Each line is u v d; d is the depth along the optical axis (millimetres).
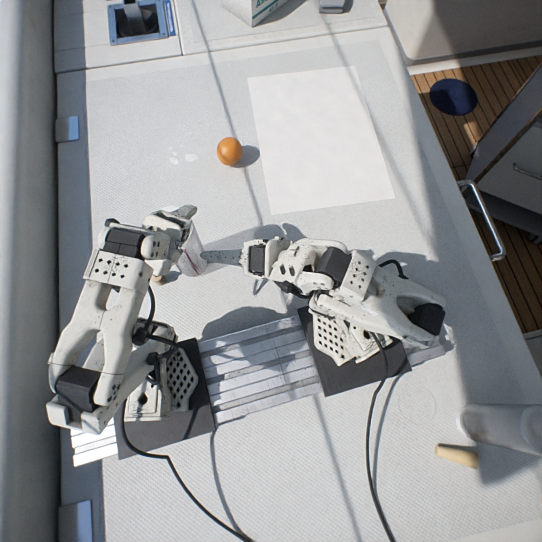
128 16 815
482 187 1525
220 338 560
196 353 546
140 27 842
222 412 525
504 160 1365
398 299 445
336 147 728
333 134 739
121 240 343
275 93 774
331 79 787
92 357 376
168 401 492
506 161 1365
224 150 667
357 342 484
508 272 1655
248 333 563
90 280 339
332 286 393
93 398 316
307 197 690
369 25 847
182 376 518
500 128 1528
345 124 747
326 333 540
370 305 398
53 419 327
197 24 842
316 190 695
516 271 1657
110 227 352
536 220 1615
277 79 787
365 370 539
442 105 1969
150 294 414
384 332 446
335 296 408
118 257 335
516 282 1639
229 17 850
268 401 530
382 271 410
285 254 429
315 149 726
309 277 396
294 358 557
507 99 1991
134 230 378
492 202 1644
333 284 394
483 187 1523
